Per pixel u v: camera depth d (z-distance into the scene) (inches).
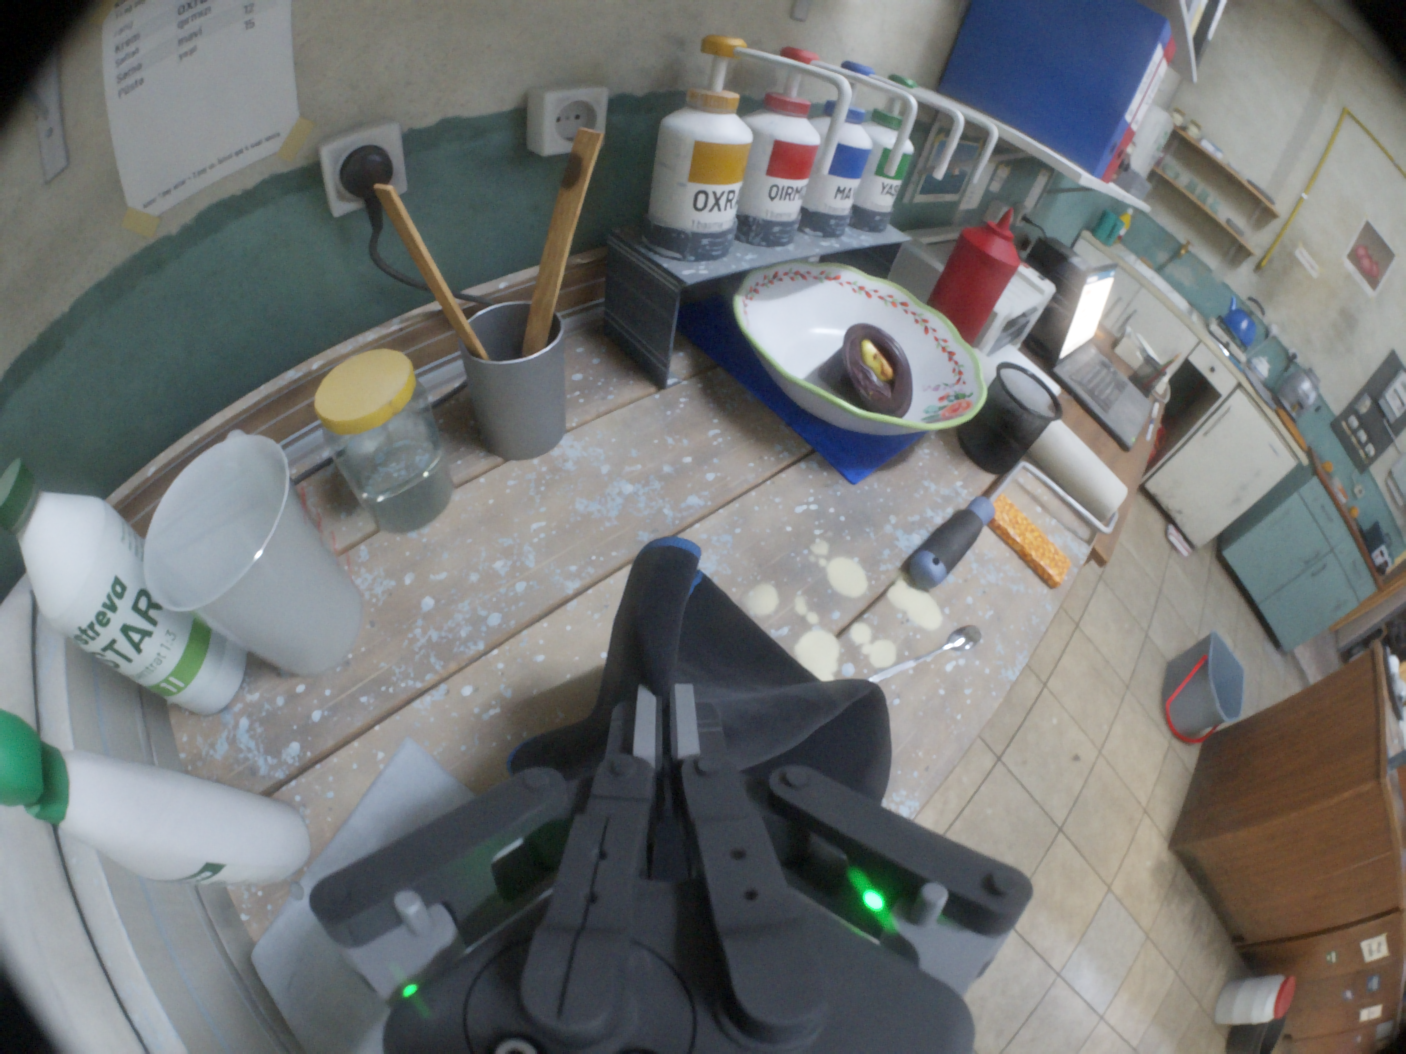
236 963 6.48
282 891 8.14
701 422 19.07
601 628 14.20
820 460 19.15
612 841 2.98
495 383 13.65
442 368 17.11
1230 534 77.28
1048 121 18.41
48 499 3.85
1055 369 37.26
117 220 4.61
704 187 13.78
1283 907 26.60
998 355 34.48
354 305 13.72
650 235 15.66
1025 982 35.41
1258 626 72.69
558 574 14.81
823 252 18.51
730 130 12.41
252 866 6.55
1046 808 46.93
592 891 2.53
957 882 2.74
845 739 10.91
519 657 13.29
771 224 16.87
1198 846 40.11
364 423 10.57
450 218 13.96
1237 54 24.62
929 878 2.82
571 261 17.81
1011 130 18.36
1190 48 11.10
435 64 9.00
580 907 2.40
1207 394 69.98
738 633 14.13
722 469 18.02
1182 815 46.91
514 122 12.50
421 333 15.30
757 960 2.04
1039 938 38.35
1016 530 18.57
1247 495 62.03
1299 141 26.14
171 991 3.34
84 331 5.52
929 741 14.04
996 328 27.10
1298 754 31.81
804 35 15.14
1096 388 37.71
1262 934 29.43
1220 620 69.96
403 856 2.69
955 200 34.54
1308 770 28.36
